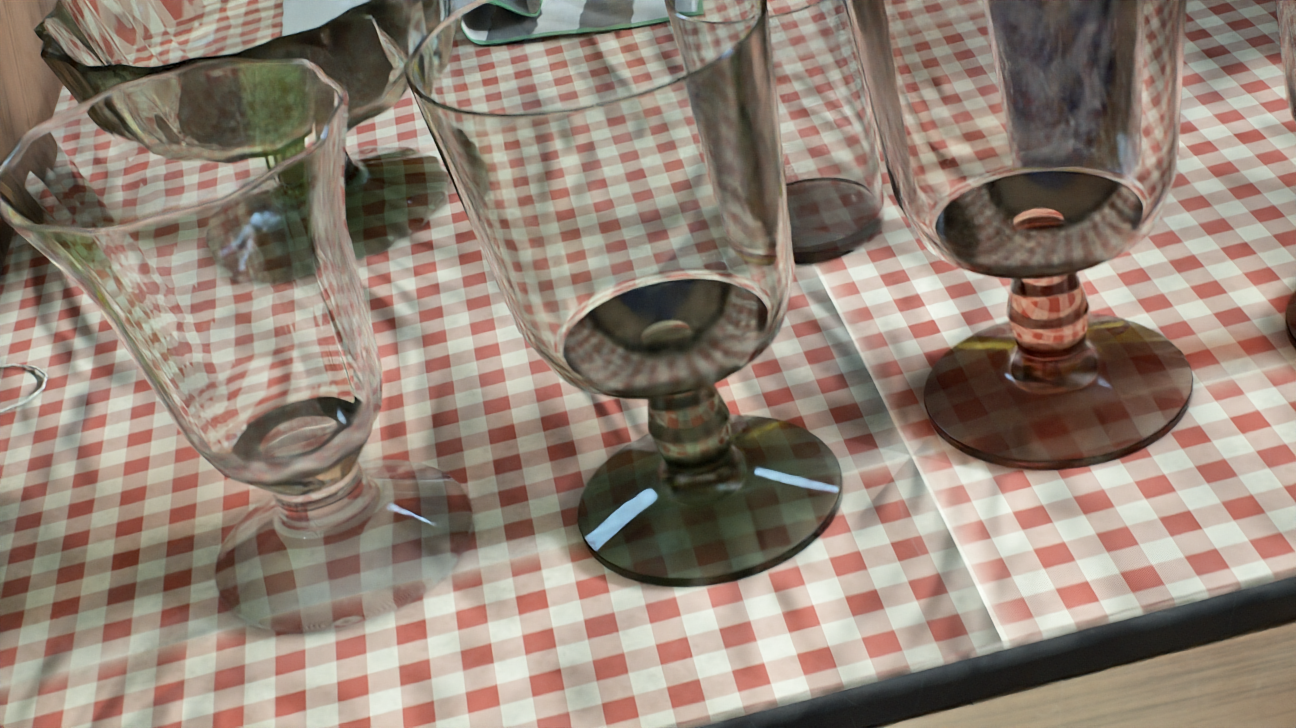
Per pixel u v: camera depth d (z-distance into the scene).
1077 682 0.416
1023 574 0.449
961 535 0.465
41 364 0.630
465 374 0.573
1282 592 0.433
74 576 0.525
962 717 0.414
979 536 0.464
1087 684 0.415
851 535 0.474
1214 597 0.433
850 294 0.568
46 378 0.619
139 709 0.471
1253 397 0.488
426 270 0.632
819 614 0.451
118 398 0.601
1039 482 0.476
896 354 0.536
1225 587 0.432
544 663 0.456
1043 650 0.431
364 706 0.456
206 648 0.486
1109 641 0.432
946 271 0.568
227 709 0.465
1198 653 0.416
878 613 0.448
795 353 0.547
